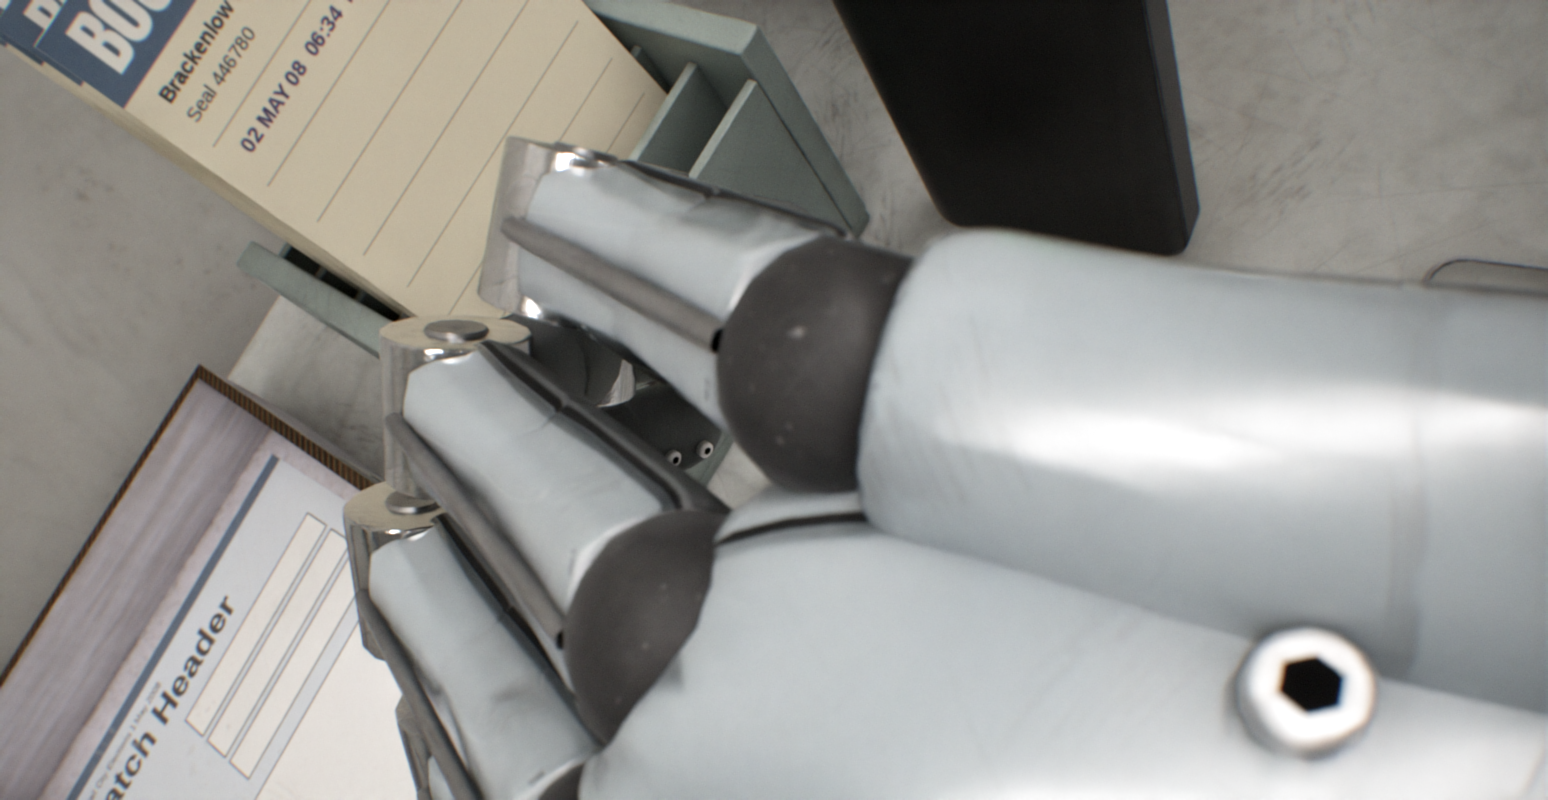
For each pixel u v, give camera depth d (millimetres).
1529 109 271
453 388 116
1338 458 56
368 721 358
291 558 397
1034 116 257
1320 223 284
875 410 65
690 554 77
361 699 362
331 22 251
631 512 85
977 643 64
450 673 113
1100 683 61
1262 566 58
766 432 70
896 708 64
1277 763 58
